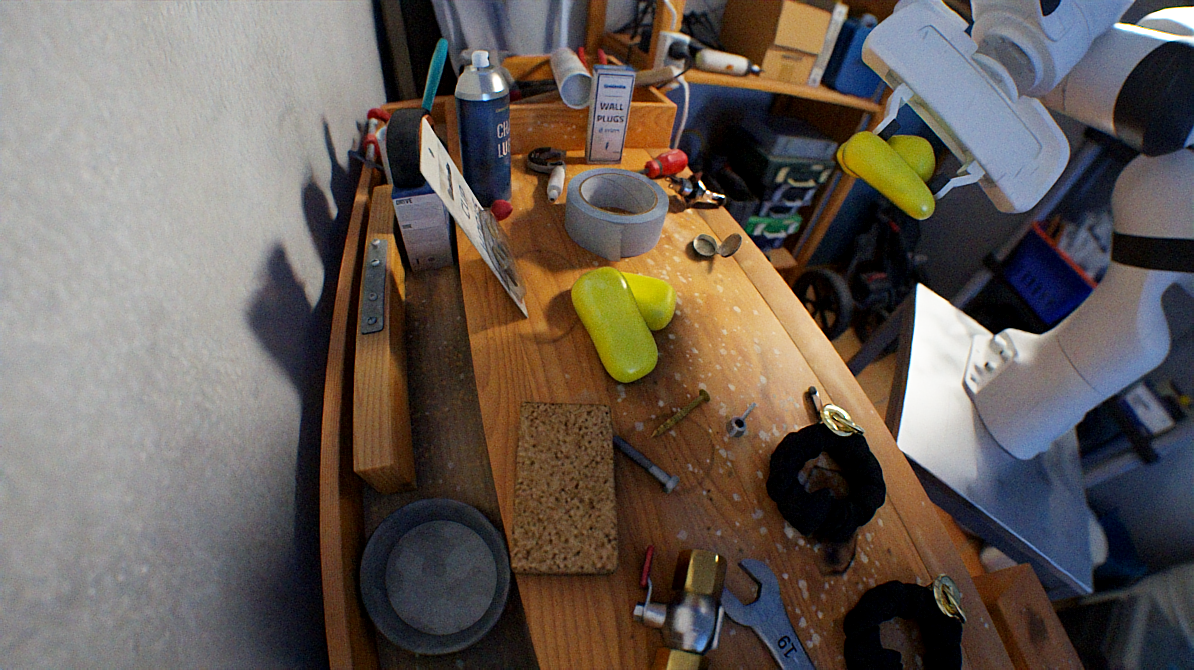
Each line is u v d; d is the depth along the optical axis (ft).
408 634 0.699
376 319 1.017
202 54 0.554
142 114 0.404
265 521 0.661
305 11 1.074
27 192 0.228
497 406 0.962
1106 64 0.526
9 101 0.189
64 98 0.258
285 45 0.961
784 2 2.351
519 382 1.010
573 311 1.177
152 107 0.427
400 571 0.809
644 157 1.851
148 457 0.396
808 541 0.805
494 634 0.759
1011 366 1.204
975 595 0.699
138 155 0.406
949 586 0.640
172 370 0.484
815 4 2.612
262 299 0.834
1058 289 2.632
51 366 0.262
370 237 1.242
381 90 2.629
